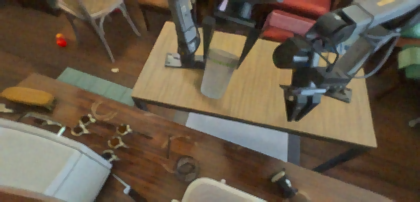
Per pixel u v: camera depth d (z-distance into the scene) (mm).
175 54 952
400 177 1626
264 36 1821
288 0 1953
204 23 492
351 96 889
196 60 943
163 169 726
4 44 2050
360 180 1593
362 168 1639
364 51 675
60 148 509
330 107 868
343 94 891
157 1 1915
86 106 828
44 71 1930
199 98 856
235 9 493
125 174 711
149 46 2146
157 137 781
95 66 1988
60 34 2081
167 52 968
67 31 2191
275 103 863
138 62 2038
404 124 1853
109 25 2266
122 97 1835
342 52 2185
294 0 1943
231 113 830
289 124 820
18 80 1868
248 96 873
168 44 993
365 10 490
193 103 843
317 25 501
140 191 688
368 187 1572
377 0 505
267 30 1808
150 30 2244
